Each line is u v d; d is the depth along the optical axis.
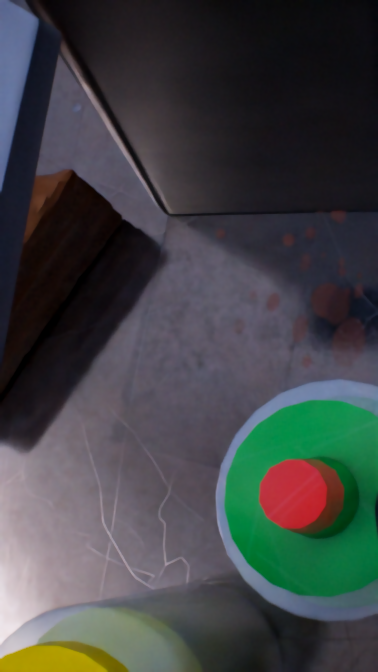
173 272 0.453
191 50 0.306
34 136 0.061
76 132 0.471
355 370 0.433
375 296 0.435
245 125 0.359
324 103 0.338
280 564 0.267
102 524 0.446
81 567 0.445
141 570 0.440
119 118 0.357
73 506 0.449
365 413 0.270
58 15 0.288
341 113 0.345
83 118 0.471
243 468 0.272
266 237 0.447
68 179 0.398
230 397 0.442
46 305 0.446
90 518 0.447
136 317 0.454
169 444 0.444
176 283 0.452
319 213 0.444
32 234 0.400
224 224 0.451
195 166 0.399
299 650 0.423
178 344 0.449
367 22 0.285
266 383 0.439
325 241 0.442
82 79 0.331
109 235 0.457
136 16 0.288
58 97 0.475
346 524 0.262
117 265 0.459
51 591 0.446
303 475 0.230
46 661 0.276
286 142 0.372
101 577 0.443
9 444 0.458
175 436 0.444
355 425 0.268
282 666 0.423
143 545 0.441
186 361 0.447
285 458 0.269
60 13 0.287
